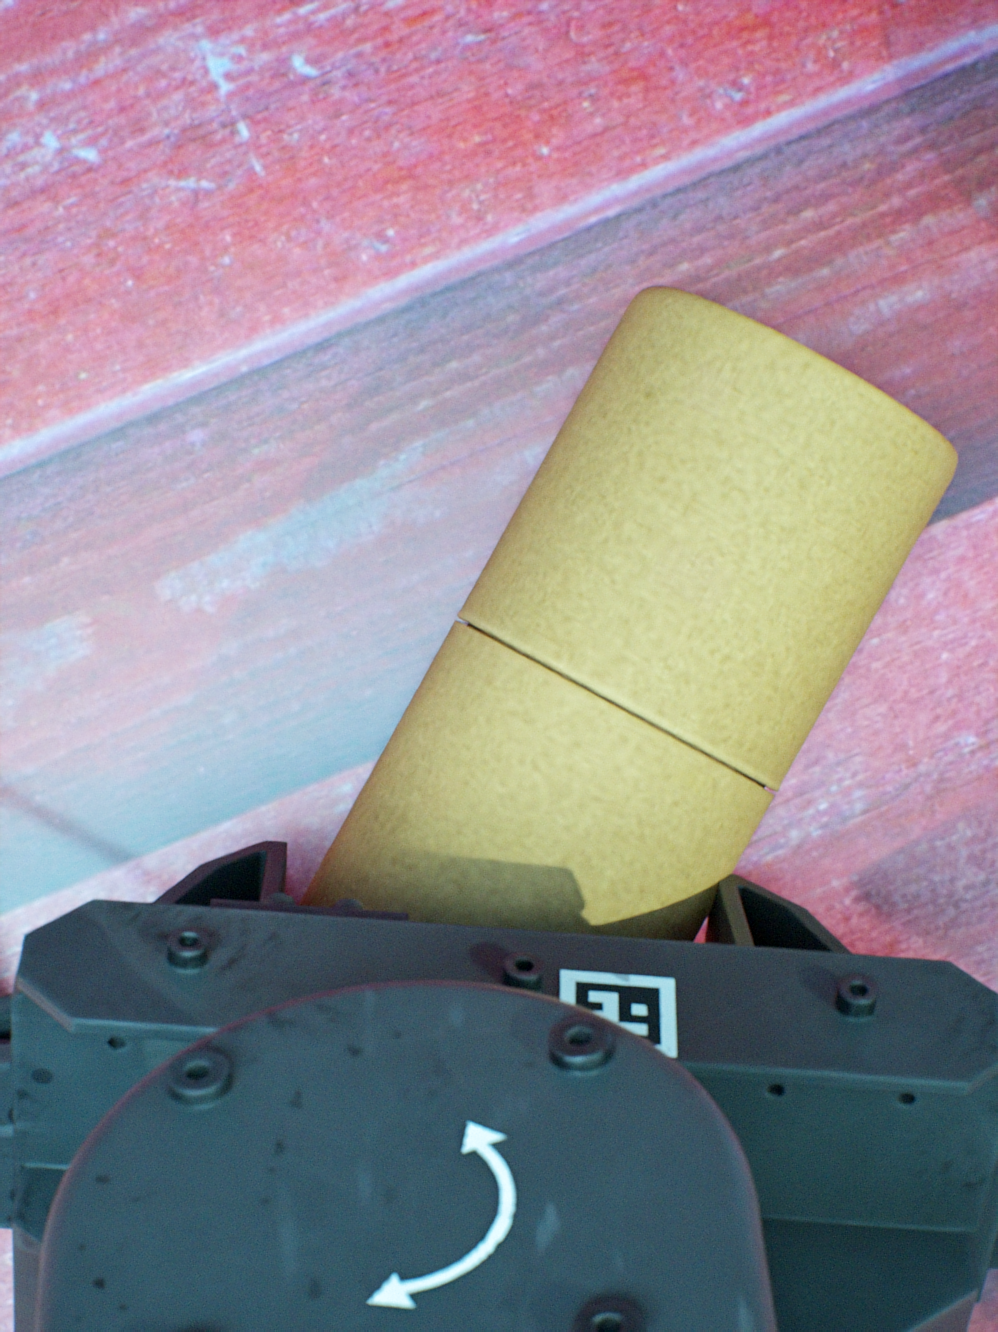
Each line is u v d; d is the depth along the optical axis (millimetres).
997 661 462
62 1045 362
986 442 460
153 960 356
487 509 463
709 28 459
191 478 463
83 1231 271
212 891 420
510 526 432
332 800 465
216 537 464
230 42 461
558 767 414
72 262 463
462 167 461
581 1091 279
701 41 459
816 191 459
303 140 461
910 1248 374
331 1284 264
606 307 461
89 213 462
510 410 462
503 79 460
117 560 464
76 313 463
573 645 415
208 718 465
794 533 414
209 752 465
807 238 460
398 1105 280
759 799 428
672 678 414
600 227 460
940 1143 368
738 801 423
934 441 421
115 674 465
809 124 459
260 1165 275
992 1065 353
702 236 460
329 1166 275
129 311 463
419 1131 277
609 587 415
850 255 460
